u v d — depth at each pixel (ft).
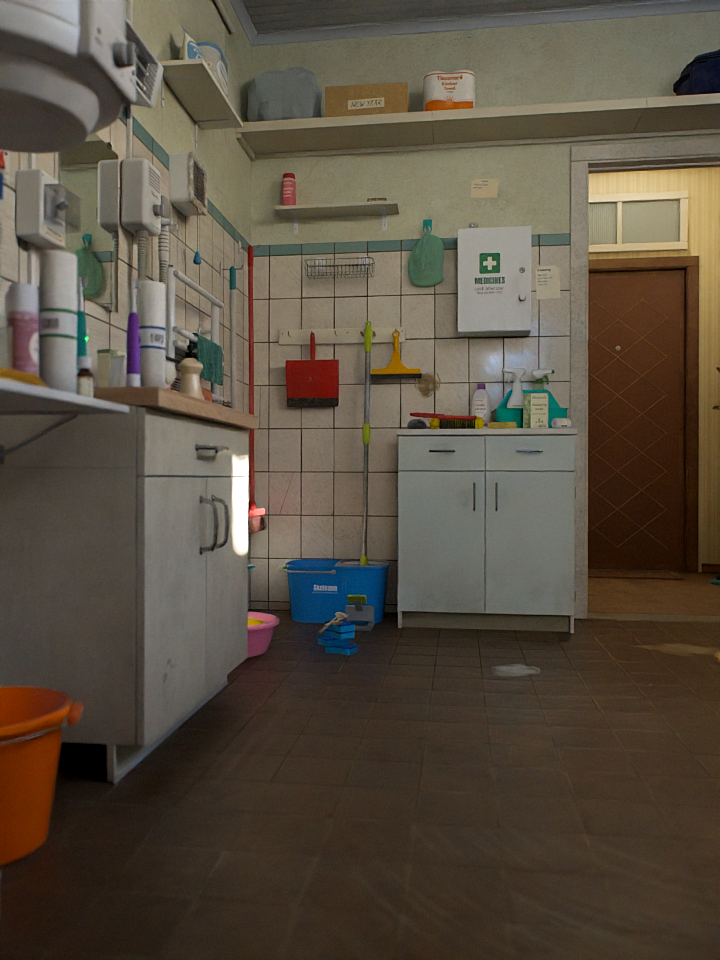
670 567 17.677
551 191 11.787
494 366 11.902
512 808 4.992
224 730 6.510
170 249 8.988
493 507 10.691
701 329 17.475
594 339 17.867
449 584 10.773
